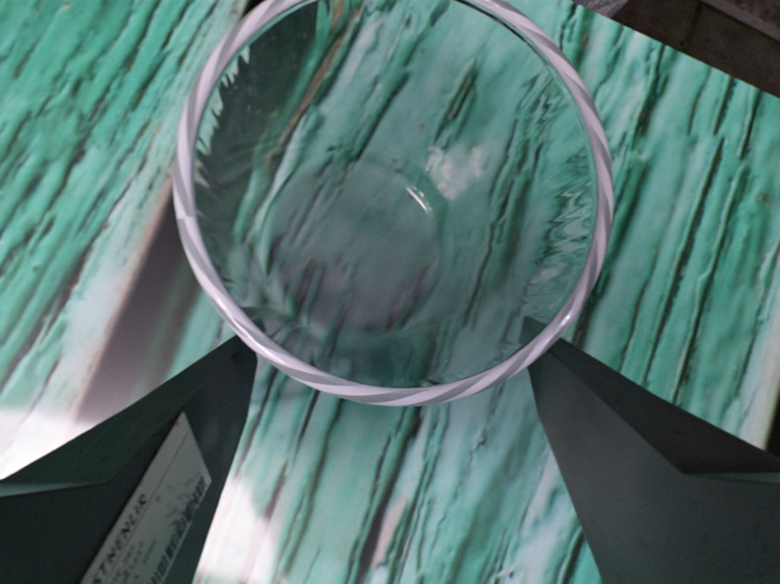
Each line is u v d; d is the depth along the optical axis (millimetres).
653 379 201
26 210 171
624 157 206
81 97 176
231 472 175
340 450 181
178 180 92
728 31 1061
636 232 205
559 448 108
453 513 186
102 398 170
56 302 170
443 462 186
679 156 210
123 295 174
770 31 1074
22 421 166
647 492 79
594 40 208
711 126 213
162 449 84
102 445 80
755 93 218
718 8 1060
